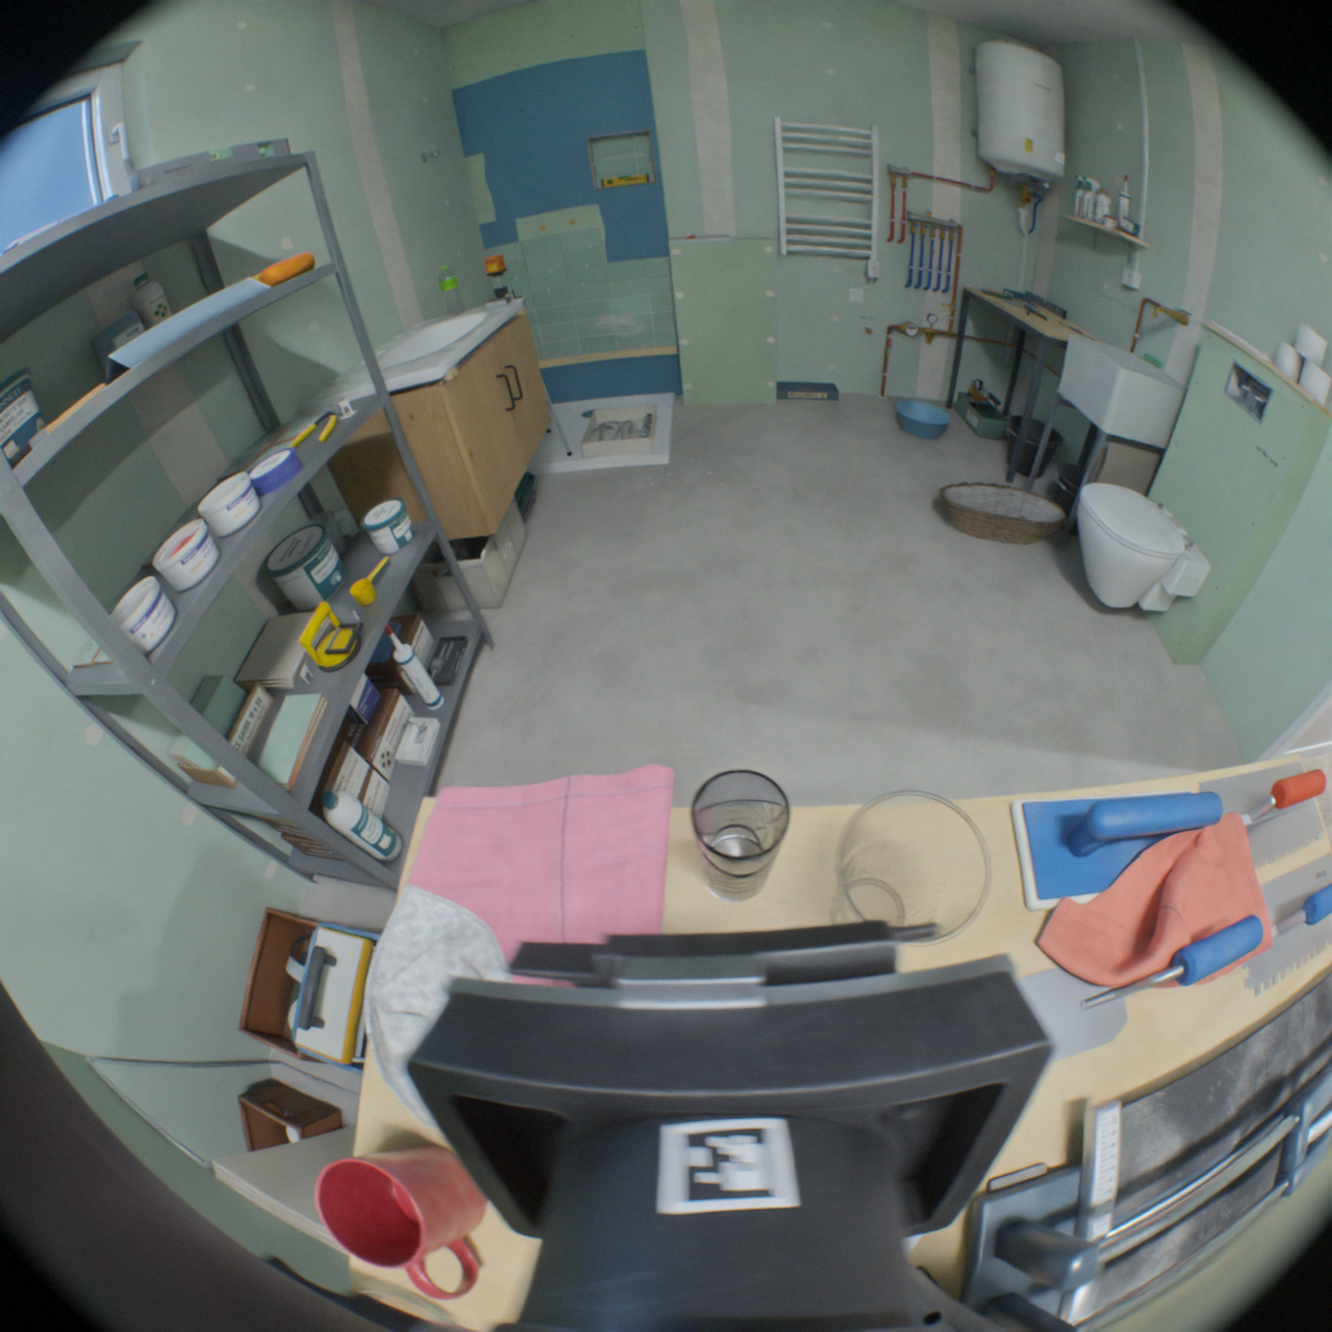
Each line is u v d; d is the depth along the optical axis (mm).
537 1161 84
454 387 1165
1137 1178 148
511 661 1623
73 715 548
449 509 1420
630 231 1986
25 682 436
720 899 384
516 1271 206
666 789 430
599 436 2373
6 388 213
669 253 2078
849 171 1656
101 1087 324
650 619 1673
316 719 888
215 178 332
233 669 994
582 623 1692
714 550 1856
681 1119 57
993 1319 107
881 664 1478
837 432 2378
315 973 747
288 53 391
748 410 2590
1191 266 778
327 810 940
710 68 1264
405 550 1210
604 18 975
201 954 785
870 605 1625
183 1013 679
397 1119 283
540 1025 73
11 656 402
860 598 1648
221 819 916
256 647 1024
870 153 1498
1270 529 813
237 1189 309
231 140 472
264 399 958
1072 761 1202
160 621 511
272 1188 337
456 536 1499
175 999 671
